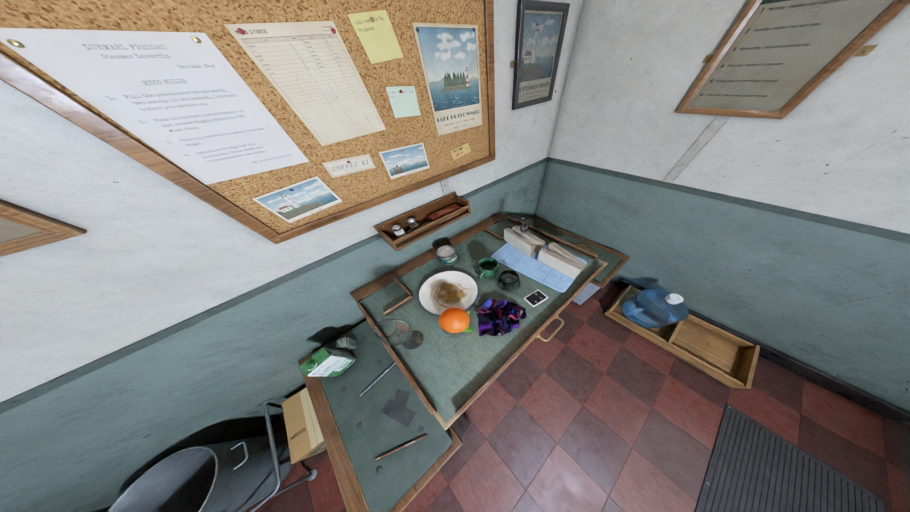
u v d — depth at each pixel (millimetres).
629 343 1236
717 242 933
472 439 969
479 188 990
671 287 1254
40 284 367
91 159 325
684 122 750
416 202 800
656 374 1111
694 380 1080
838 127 560
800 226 729
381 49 454
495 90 716
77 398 502
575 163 1134
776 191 712
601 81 830
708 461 870
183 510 761
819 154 608
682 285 1195
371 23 420
